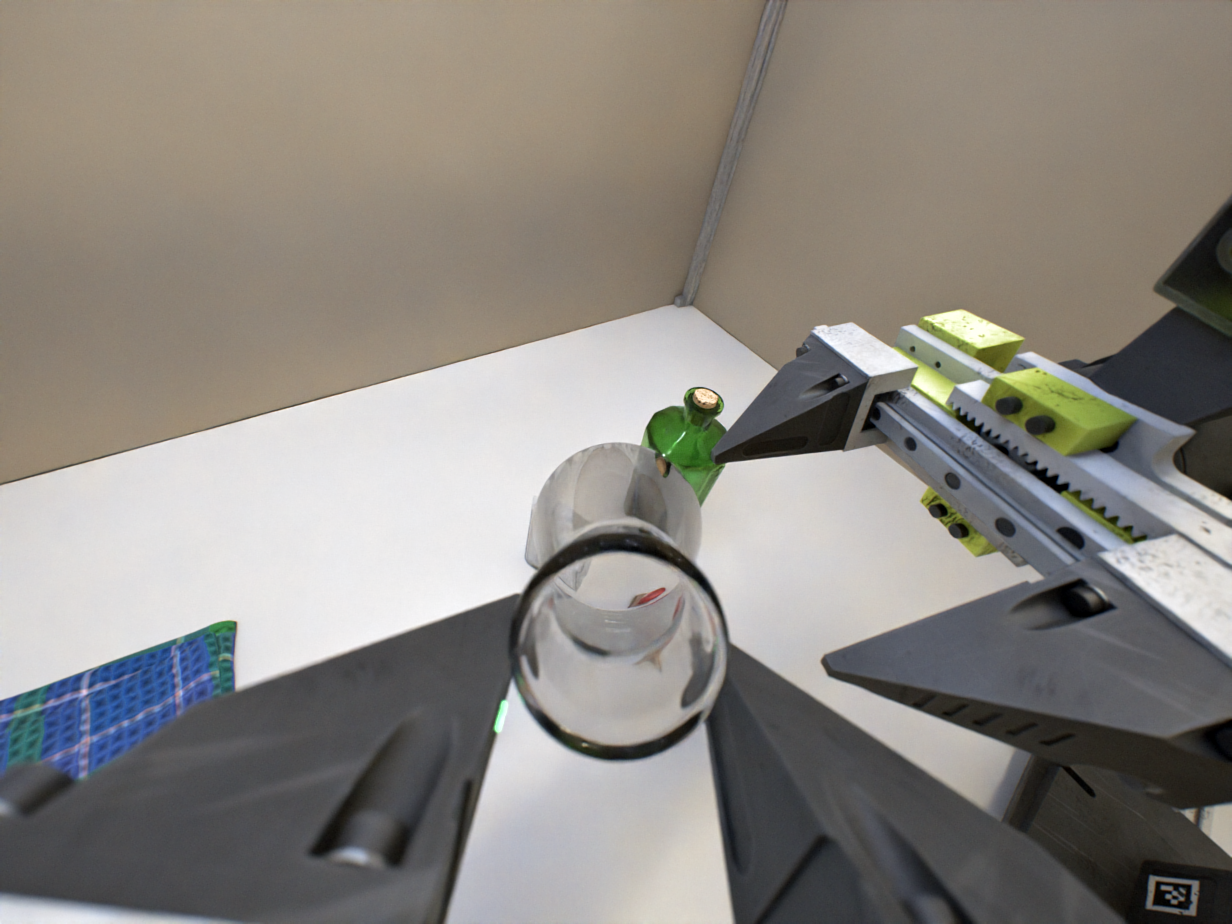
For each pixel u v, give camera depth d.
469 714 0.051
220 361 0.444
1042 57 0.373
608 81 0.476
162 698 0.304
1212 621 0.079
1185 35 0.315
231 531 0.409
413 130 0.403
